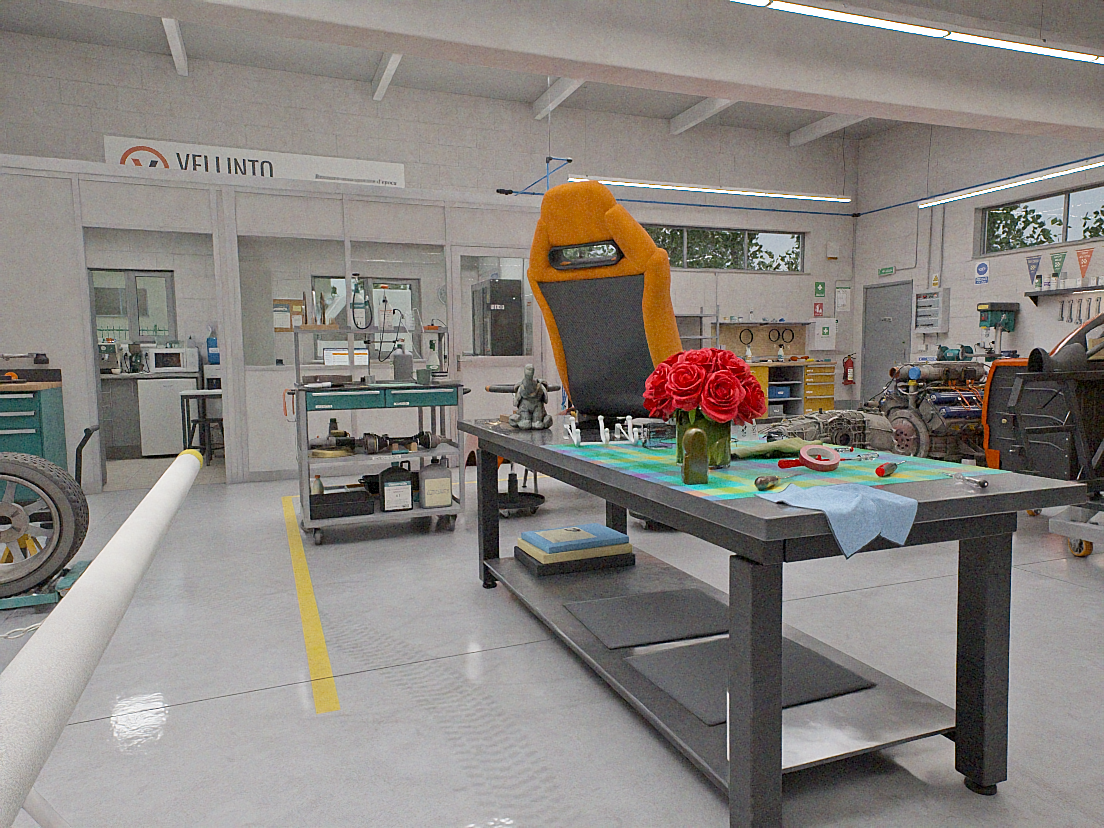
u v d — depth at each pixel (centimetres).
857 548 143.0
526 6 476.5
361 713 224.8
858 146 1195.6
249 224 628.3
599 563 320.2
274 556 402.1
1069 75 660.3
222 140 857.1
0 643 288.4
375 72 880.1
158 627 300.3
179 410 803.3
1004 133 971.5
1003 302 946.1
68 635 52.7
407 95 929.2
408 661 261.7
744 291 1136.7
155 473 697.3
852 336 1221.1
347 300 660.8
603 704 227.9
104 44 807.5
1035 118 649.8
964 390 468.8
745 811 156.8
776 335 1163.1
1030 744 205.4
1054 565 371.1
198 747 208.0
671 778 188.7
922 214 1089.1
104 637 57.1
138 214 598.5
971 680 181.3
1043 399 393.4
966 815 174.6
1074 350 368.5
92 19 749.7
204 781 191.6
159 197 602.9
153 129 831.5
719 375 182.3
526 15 476.9
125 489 614.9
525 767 194.3
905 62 593.3
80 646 52.3
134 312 846.1
